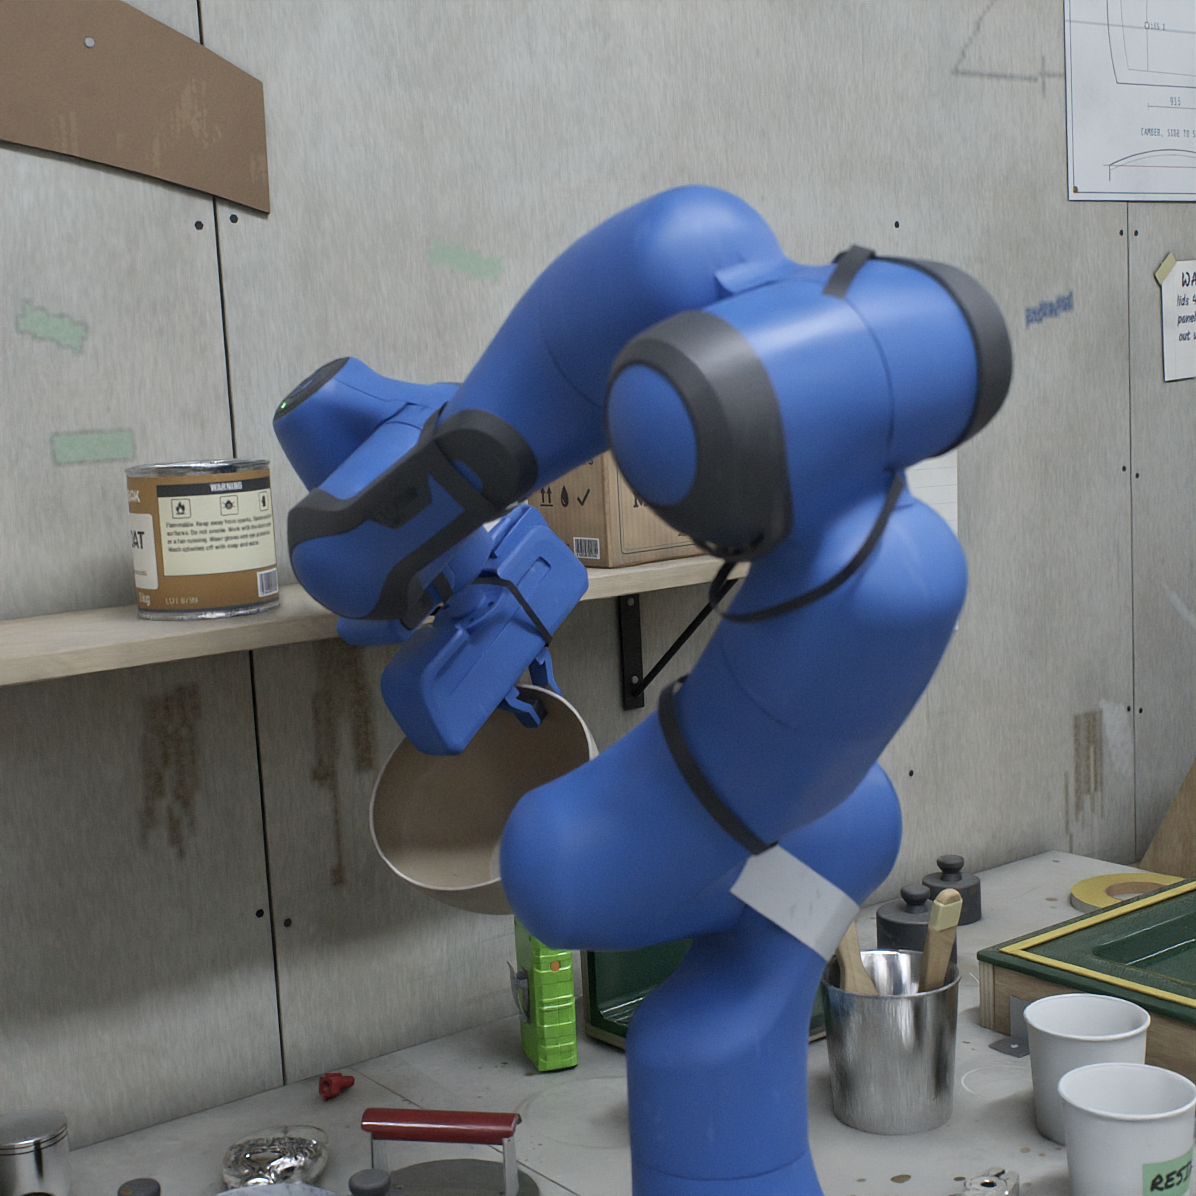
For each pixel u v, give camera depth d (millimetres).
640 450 833
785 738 920
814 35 1902
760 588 895
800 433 826
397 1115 1357
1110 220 2217
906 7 1980
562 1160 1428
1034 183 2128
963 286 893
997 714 2161
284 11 1536
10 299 1415
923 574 860
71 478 1456
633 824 1002
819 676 884
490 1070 1620
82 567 1467
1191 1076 1483
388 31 1598
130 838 1510
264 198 1532
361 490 1109
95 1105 1510
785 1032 1071
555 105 1711
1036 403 2160
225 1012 1575
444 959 1709
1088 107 2173
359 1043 1660
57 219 1433
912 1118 1439
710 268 900
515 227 1694
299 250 1562
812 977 1079
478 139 1662
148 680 1509
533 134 1698
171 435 1504
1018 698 2182
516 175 1690
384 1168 1382
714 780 966
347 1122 1523
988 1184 1320
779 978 1067
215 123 1501
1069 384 2194
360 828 1643
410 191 1624
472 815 1447
